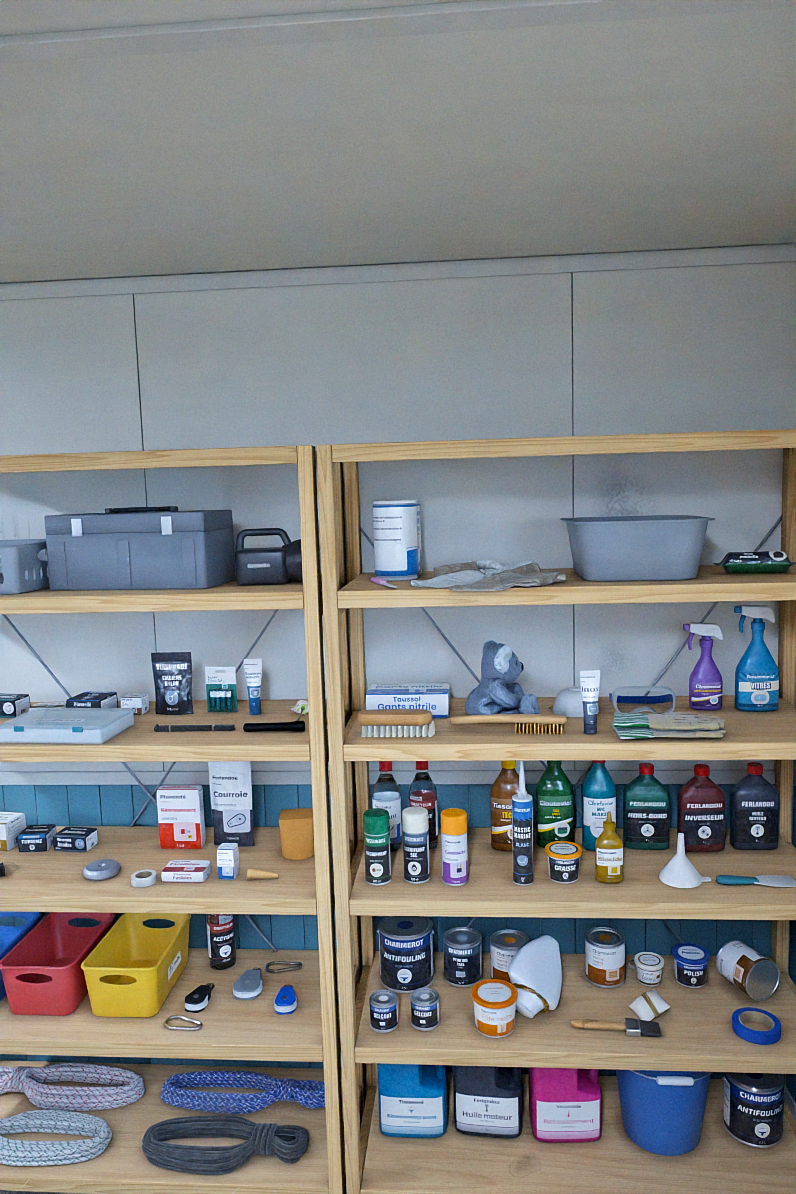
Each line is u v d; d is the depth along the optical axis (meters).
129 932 2.507
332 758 2.007
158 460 1.953
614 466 2.335
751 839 2.249
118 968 2.211
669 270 2.262
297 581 2.202
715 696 2.202
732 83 1.325
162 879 2.165
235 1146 2.238
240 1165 2.215
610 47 1.206
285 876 2.181
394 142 1.512
